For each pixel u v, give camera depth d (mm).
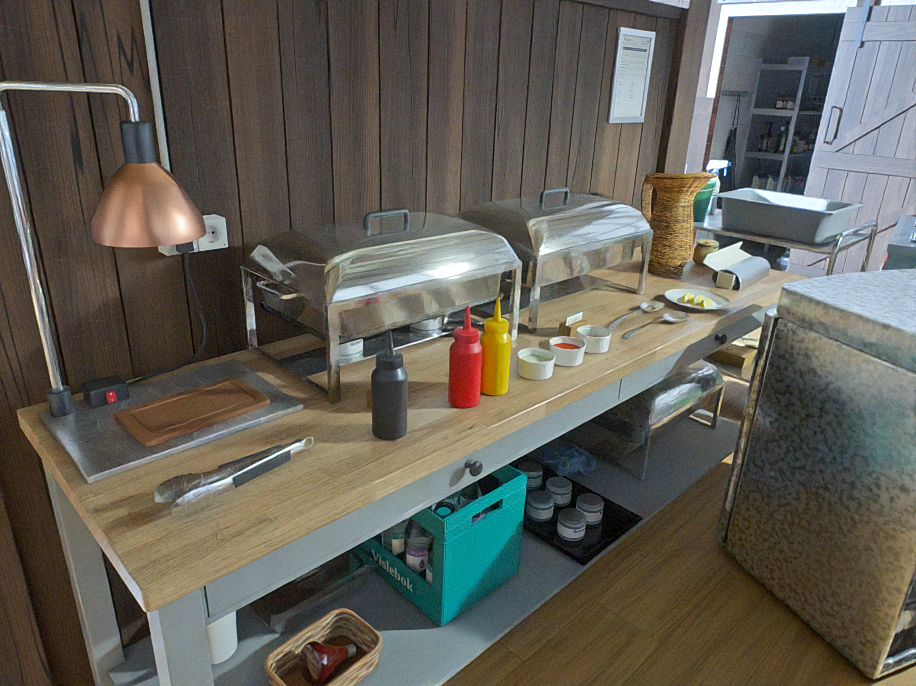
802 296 1849
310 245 1376
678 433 2635
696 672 1798
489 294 1645
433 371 1520
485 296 1637
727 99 5973
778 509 1995
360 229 1499
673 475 2347
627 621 1960
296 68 1543
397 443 1216
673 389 2362
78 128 1265
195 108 1407
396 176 1844
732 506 2196
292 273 1364
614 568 2173
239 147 1500
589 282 2204
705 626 1954
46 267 1296
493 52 1967
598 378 1535
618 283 2260
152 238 1068
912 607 1712
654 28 2514
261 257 1450
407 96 1790
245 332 1567
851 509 1761
